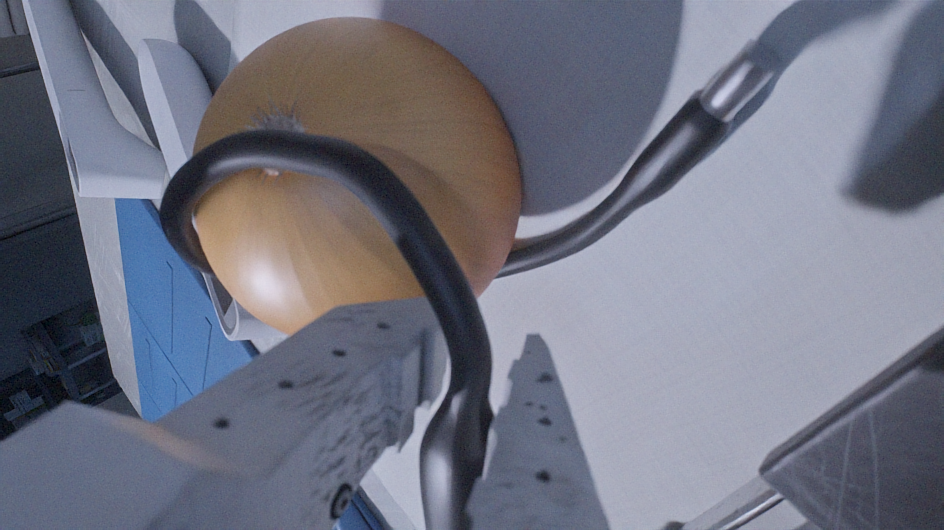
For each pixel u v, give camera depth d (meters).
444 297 0.088
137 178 0.334
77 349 4.154
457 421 0.094
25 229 2.638
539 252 0.163
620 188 0.133
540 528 0.064
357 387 0.081
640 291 0.154
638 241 0.148
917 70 0.095
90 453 0.052
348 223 0.117
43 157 2.621
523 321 0.192
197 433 0.068
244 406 0.074
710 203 0.130
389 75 0.122
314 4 0.194
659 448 0.174
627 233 0.149
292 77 0.120
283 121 0.116
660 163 0.121
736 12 0.110
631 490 0.191
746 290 0.133
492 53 0.153
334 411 0.076
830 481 0.084
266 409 0.074
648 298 0.153
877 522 0.082
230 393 0.075
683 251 0.140
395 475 0.321
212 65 0.264
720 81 0.108
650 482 0.183
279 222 0.118
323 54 0.122
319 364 0.084
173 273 0.434
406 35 0.133
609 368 0.174
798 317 0.127
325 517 0.082
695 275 0.141
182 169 0.117
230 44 0.245
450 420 0.095
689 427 0.162
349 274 0.122
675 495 0.178
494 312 0.200
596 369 0.178
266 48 0.129
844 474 0.082
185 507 0.051
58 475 0.050
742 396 0.146
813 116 0.109
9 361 3.766
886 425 0.075
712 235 0.133
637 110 0.132
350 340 0.090
